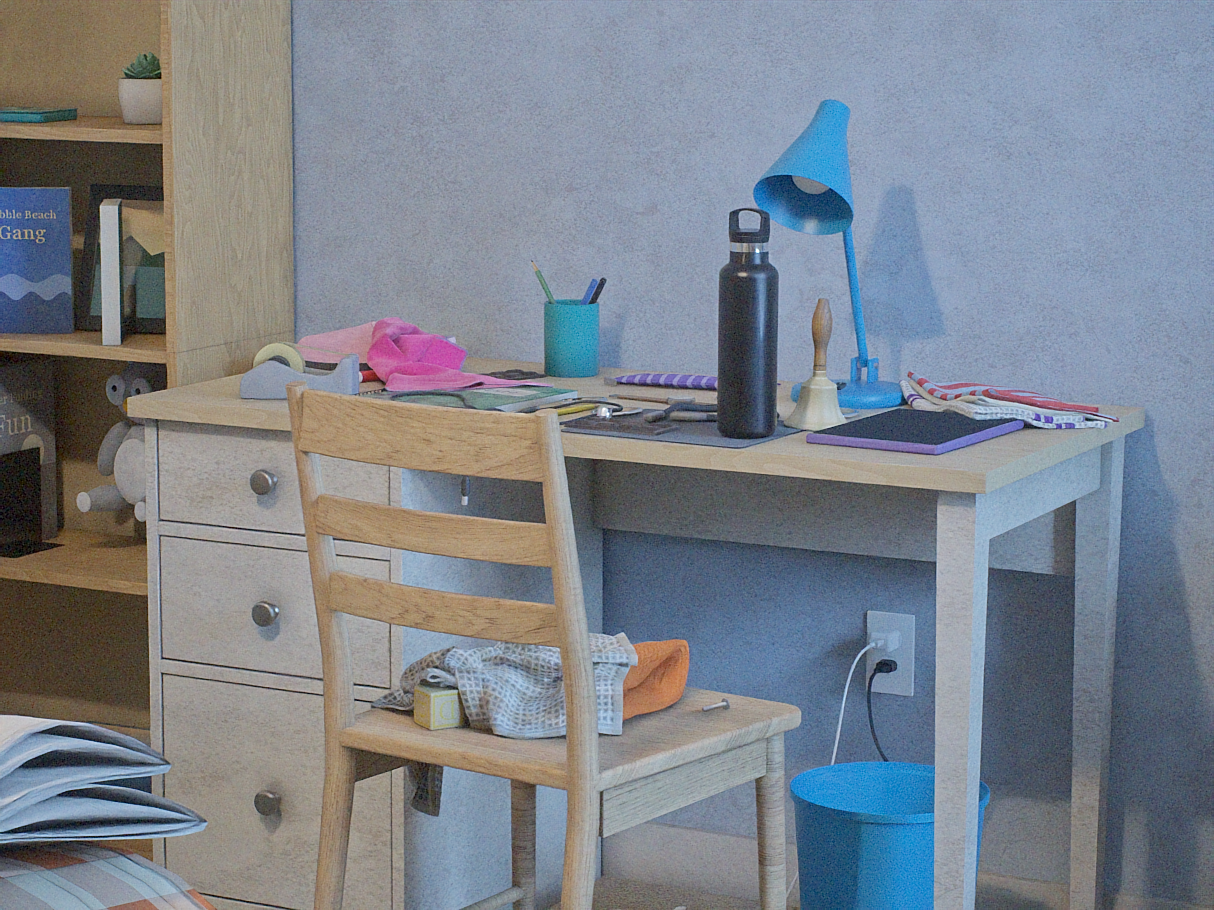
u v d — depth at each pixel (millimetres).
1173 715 4051
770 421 3699
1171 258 3964
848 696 4269
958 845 3602
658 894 4393
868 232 4156
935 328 4131
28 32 4736
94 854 2038
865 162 4144
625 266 4336
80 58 4697
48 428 4722
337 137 4529
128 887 1999
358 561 3928
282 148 4526
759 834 3601
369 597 3392
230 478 4003
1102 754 4035
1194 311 3960
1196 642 4022
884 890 3748
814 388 3784
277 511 3976
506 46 4375
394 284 4519
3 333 4540
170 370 4341
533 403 3971
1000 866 4198
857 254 4168
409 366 4148
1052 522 4032
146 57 4489
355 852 3995
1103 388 4032
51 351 4440
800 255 4208
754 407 3685
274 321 4544
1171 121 3938
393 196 4499
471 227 4445
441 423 3241
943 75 4074
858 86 4133
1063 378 4056
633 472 4314
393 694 3599
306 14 4524
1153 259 3976
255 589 4010
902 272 4141
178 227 4311
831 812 3749
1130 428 3945
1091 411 3841
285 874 4053
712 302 4281
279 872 4057
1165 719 4057
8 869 1960
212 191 4377
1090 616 4003
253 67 4443
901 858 3737
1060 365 4055
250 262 4476
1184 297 3963
